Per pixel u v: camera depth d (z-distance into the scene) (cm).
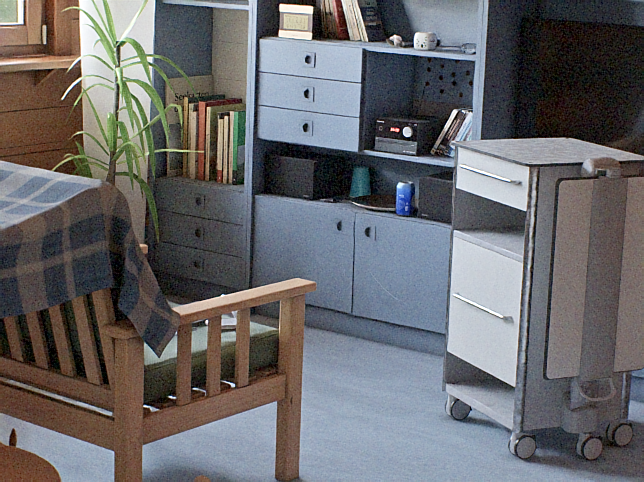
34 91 613.4
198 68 636.9
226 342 409.5
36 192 363.2
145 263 374.3
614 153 457.3
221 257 610.2
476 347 466.1
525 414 449.1
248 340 406.5
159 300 375.4
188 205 616.9
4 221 342.3
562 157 445.5
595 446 452.5
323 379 523.7
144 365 386.2
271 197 592.1
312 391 510.0
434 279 551.1
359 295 572.1
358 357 551.7
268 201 591.8
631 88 514.1
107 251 359.9
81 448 447.8
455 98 574.5
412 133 551.7
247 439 460.8
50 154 625.4
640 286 444.7
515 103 545.2
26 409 400.2
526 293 440.1
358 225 567.3
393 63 571.4
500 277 451.4
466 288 469.6
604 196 431.1
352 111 562.2
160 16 614.0
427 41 545.3
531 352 445.6
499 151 452.8
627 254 440.5
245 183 595.5
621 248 437.7
